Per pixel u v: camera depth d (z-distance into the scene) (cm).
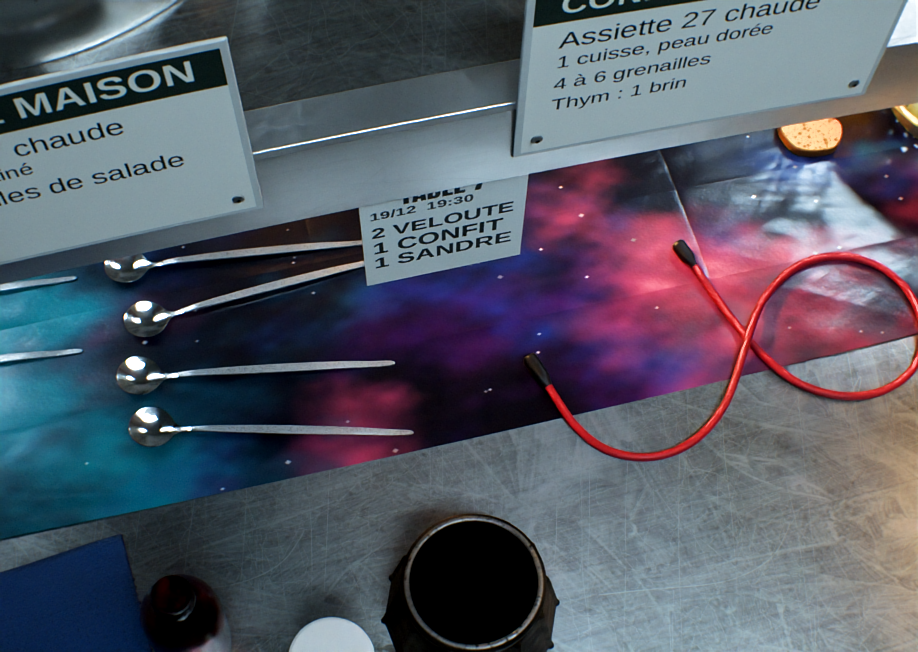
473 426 93.9
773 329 98.1
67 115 39.0
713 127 50.5
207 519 90.3
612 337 97.5
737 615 87.6
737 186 104.3
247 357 96.2
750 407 95.2
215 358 96.1
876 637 86.9
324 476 92.1
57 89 37.7
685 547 90.0
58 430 93.1
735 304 99.1
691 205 103.3
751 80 47.0
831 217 103.1
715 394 95.6
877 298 99.6
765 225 102.6
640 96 46.3
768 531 90.6
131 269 99.4
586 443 93.6
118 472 91.7
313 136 44.9
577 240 101.5
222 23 47.8
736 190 104.1
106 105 39.1
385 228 54.8
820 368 96.8
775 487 92.2
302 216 49.7
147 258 100.1
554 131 47.1
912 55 48.5
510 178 53.6
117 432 93.1
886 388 95.2
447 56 47.2
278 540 89.7
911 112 106.8
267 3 48.3
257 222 49.0
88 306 98.0
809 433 94.2
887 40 46.7
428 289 99.2
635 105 46.8
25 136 39.3
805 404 95.3
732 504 91.5
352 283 99.3
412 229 55.4
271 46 47.3
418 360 96.4
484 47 47.4
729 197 103.8
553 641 86.7
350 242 100.8
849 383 96.2
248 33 47.6
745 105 48.6
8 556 88.6
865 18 45.0
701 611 87.8
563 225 102.2
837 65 47.5
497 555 85.7
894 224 102.9
